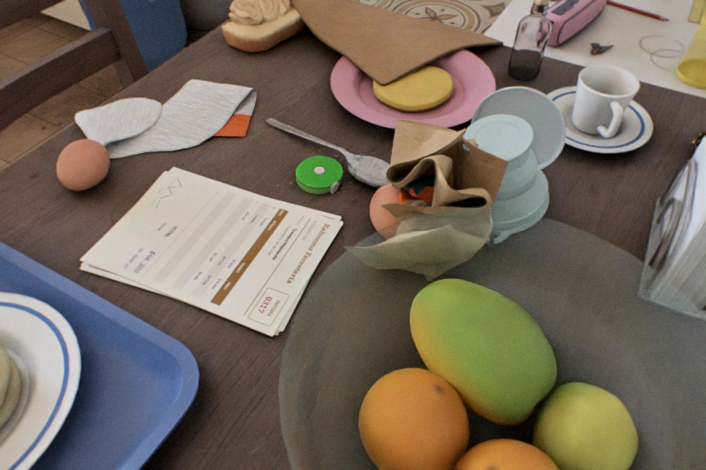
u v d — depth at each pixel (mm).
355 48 725
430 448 342
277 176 599
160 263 515
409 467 344
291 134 647
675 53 1007
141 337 441
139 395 429
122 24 904
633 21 1084
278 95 698
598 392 366
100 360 448
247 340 465
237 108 674
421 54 712
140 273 507
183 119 657
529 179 505
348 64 713
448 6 2431
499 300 398
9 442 391
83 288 470
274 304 485
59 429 412
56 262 520
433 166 504
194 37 2198
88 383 435
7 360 420
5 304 463
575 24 1008
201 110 665
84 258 518
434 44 727
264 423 418
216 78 722
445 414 351
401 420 345
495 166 478
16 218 556
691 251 438
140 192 582
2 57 2136
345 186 589
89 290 499
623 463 352
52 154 621
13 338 448
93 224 551
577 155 623
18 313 458
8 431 406
